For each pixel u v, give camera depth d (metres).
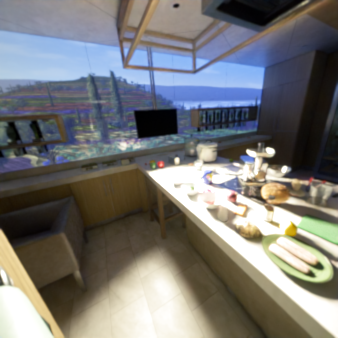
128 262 1.543
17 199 1.569
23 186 1.554
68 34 1.617
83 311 1.161
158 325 1.045
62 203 1.556
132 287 1.303
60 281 1.408
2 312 0.078
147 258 1.570
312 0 0.821
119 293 1.265
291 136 3.208
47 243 1.039
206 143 1.804
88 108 1.986
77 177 1.775
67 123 1.920
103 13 1.361
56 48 1.688
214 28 1.734
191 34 1.816
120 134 2.271
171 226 2.019
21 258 0.982
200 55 2.438
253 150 1.043
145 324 1.056
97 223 2.127
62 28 1.514
